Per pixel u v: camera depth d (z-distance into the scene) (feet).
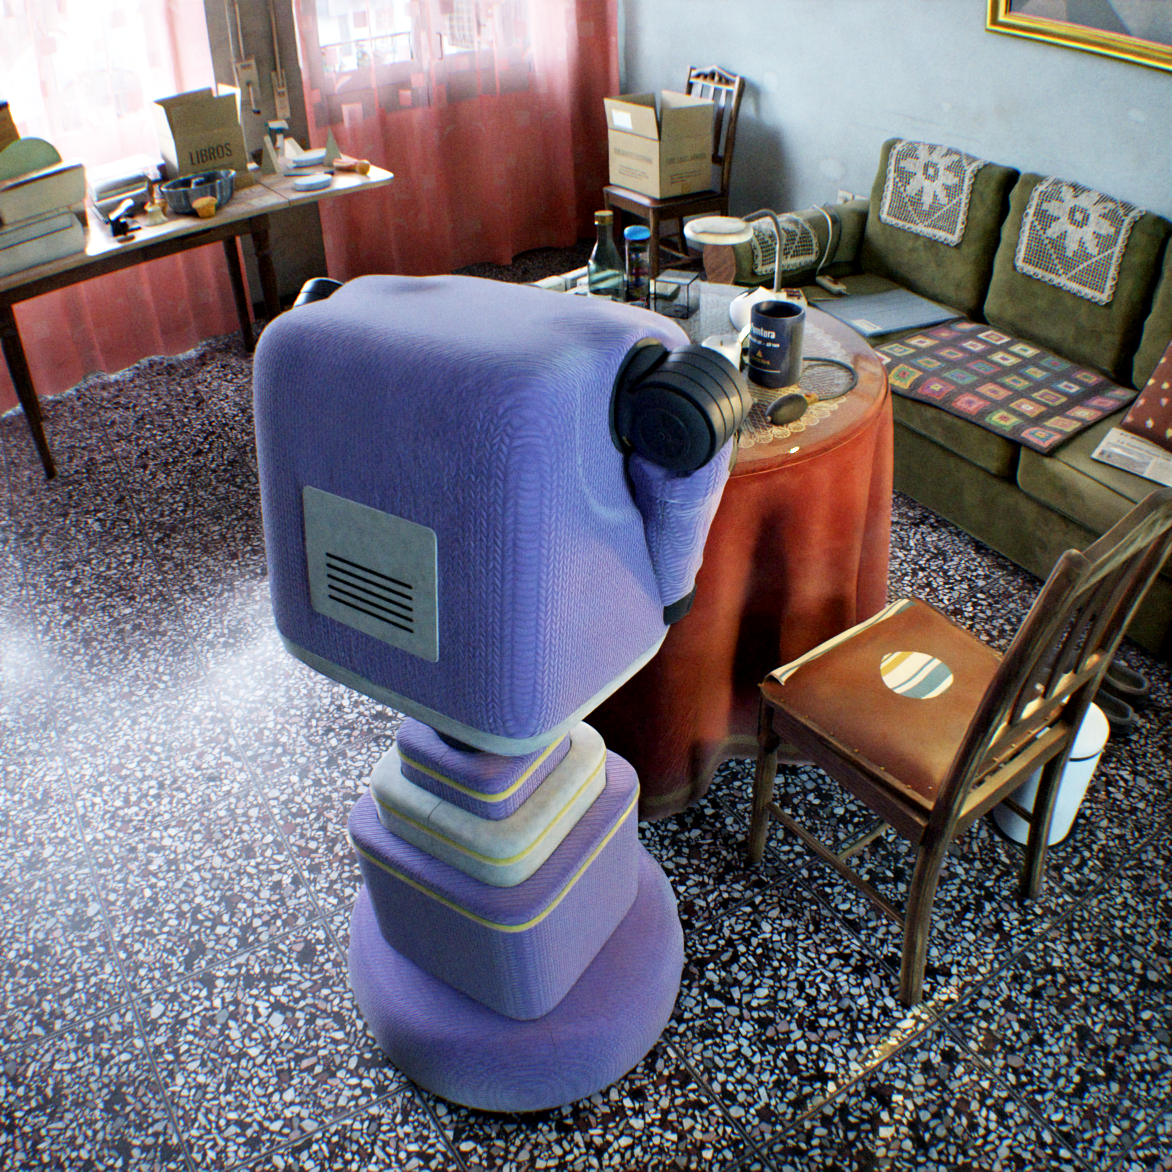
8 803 6.736
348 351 3.193
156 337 13.036
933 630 5.514
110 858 6.340
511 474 2.993
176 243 10.100
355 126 12.780
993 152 9.716
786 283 10.257
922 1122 4.717
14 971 5.577
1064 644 4.197
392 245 14.020
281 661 7.936
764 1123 4.805
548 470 3.006
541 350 3.034
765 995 5.427
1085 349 8.327
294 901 6.067
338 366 3.212
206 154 10.768
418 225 14.281
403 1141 4.798
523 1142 4.789
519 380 2.923
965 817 4.656
